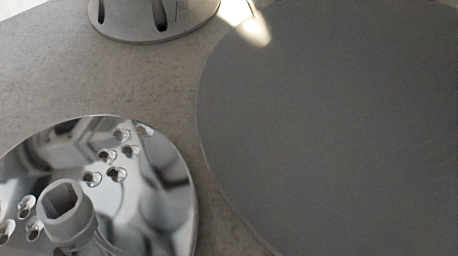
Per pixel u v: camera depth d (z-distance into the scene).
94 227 0.249
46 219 0.234
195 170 0.299
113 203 0.261
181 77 0.376
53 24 0.467
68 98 0.371
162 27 0.427
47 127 0.316
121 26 0.422
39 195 0.270
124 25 0.420
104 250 0.236
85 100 0.366
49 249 0.242
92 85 0.381
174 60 0.396
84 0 0.500
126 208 0.257
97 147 0.296
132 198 0.262
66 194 0.259
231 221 0.266
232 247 0.253
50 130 0.313
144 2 0.406
